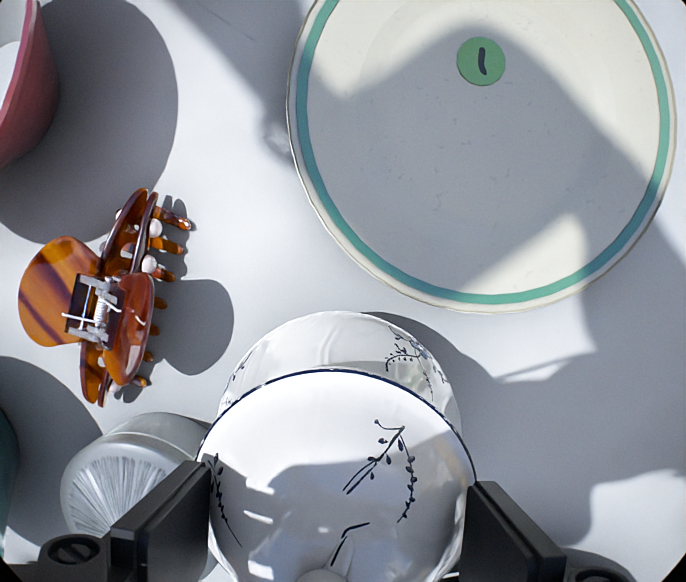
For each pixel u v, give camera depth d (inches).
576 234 6.26
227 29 6.66
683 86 6.45
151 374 7.45
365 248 6.29
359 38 6.00
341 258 7.06
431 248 6.38
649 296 6.95
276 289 7.17
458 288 6.36
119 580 2.28
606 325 7.04
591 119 6.18
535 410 7.27
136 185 7.04
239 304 7.23
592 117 6.17
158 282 7.23
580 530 7.56
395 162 6.40
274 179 6.94
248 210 7.02
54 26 6.72
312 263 7.09
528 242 6.35
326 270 7.10
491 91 6.20
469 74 6.16
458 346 7.18
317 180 6.17
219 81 6.77
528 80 6.15
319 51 5.97
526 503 7.51
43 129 6.57
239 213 7.03
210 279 7.19
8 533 8.17
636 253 6.87
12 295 7.38
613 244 6.15
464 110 6.26
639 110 5.93
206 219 7.07
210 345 7.34
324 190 6.20
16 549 8.23
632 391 7.17
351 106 6.17
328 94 6.09
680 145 6.59
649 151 5.98
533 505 7.51
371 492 3.31
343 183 6.25
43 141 6.99
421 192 6.45
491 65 6.13
